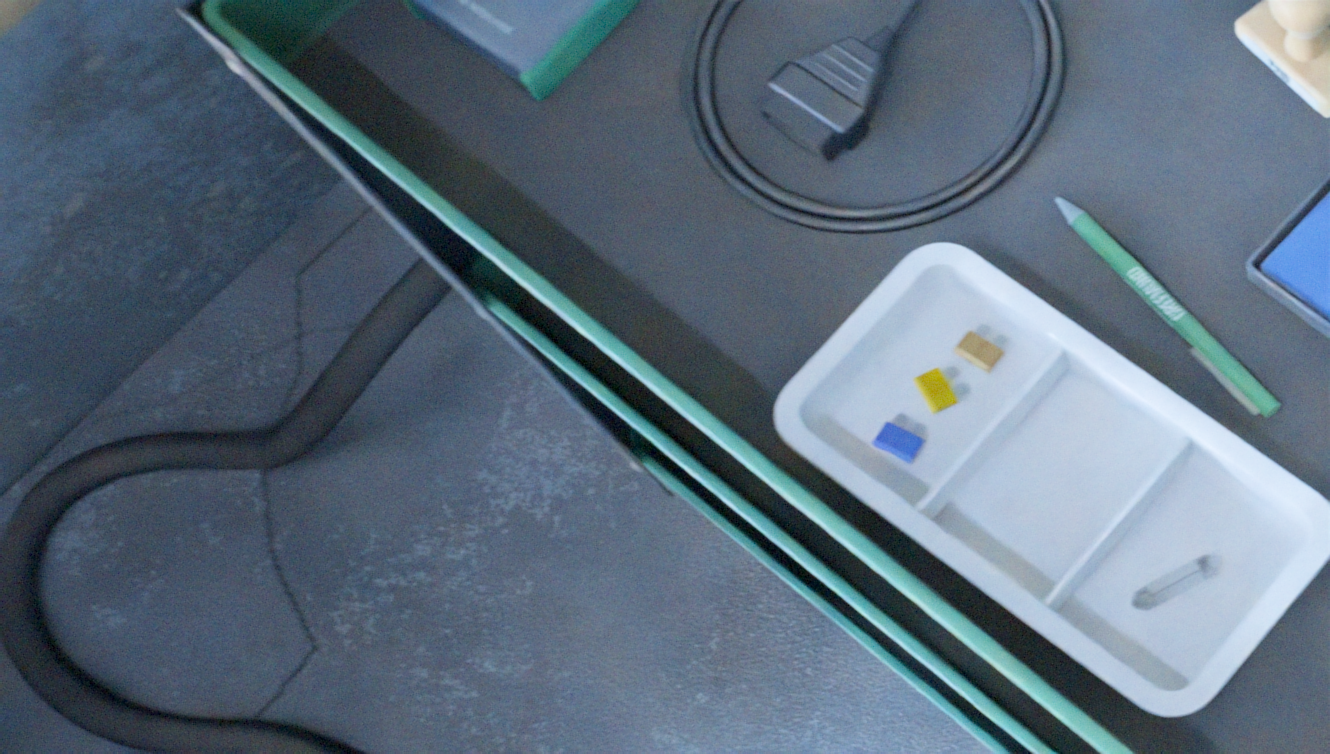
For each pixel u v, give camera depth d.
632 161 1.000
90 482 1.776
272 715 1.731
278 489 1.792
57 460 1.808
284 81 0.952
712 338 0.971
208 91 1.679
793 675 1.727
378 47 1.024
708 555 1.761
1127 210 0.983
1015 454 0.946
